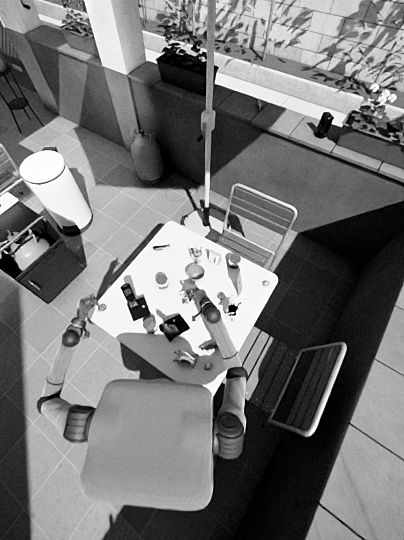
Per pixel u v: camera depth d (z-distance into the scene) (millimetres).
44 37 2834
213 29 1286
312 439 1360
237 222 2721
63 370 1168
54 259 2058
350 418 1086
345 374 1436
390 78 3369
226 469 1753
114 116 3002
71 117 3553
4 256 2091
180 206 2848
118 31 2152
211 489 821
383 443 1037
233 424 907
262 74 3766
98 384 2027
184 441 854
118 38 2184
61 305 2347
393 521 929
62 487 1736
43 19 5282
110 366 2087
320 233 2468
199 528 1619
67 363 1174
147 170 2807
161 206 2857
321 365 1364
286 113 2064
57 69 2991
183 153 2774
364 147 1771
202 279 1597
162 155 3003
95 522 1648
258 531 1337
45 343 2190
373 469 1000
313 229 2483
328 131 1945
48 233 2190
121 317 1500
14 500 1712
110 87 2656
